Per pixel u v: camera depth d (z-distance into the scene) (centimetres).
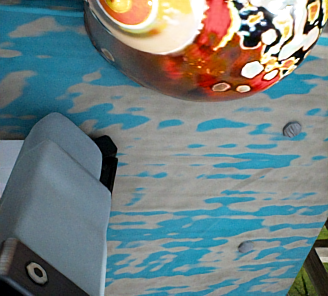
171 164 20.8
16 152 18.1
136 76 16.4
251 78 14.7
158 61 14.5
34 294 9.3
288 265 26.5
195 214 22.8
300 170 22.6
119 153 19.9
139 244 23.2
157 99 18.9
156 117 19.3
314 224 24.9
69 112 18.4
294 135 21.1
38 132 15.3
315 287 91.6
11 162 17.7
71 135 16.0
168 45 13.5
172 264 24.5
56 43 16.8
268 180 22.5
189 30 13.0
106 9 12.9
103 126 19.1
